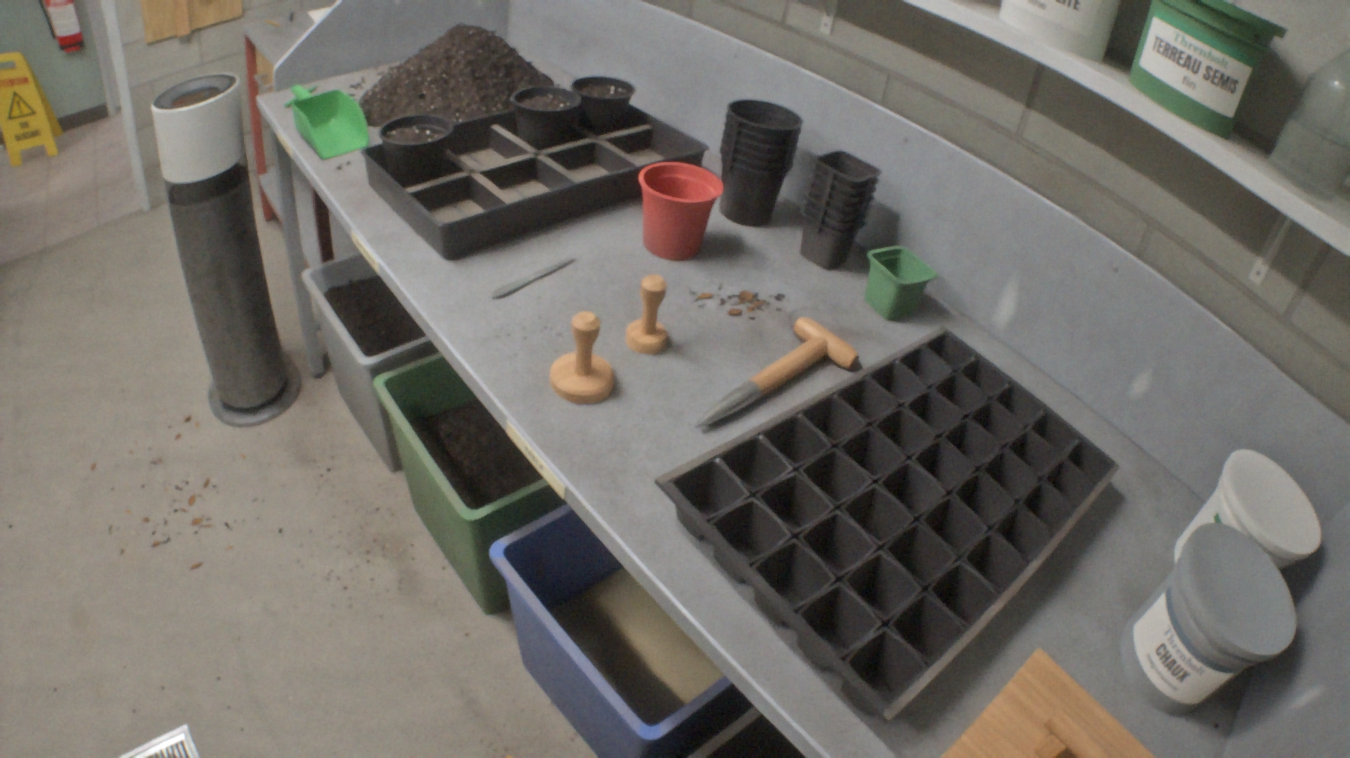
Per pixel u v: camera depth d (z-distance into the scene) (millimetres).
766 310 1105
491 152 1376
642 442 872
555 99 1361
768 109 1249
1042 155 1007
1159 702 645
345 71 1662
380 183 1183
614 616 1531
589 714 1305
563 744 1436
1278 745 508
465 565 1573
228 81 1464
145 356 2062
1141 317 928
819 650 633
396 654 1523
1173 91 662
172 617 1439
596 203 1244
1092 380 1027
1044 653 692
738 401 915
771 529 748
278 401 1998
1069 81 919
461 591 1678
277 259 2546
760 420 927
